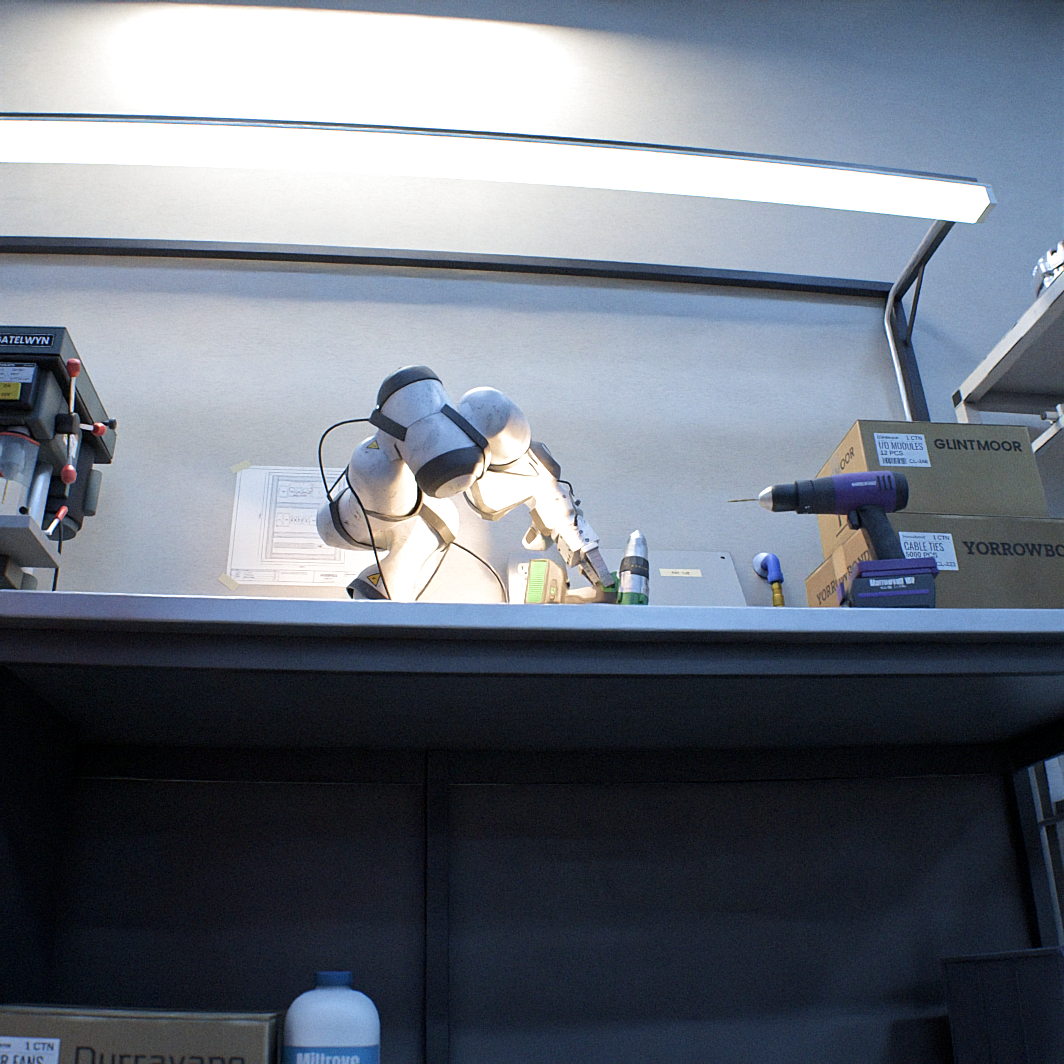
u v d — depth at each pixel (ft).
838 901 6.005
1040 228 9.196
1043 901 6.038
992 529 5.727
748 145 9.133
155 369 7.355
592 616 4.083
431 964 5.492
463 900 5.760
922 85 9.885
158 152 6.388
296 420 7.314
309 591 6.766
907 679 4.919
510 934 5.708
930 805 6.337
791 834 6.155
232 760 5.874
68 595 3.848
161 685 4.677
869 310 8.446
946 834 6.264
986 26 10.526
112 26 8.878
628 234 8.467
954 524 5.703
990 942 5.990
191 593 6.655
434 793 5.909
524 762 6.087
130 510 6.853
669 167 6.707
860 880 6.076
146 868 5.608
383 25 9.261
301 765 5.914
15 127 6.212
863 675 4.275
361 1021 3.572
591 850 5.973
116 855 5.615
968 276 8.782
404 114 8.771
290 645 4.012
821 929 5.920
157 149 6.363
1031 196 9.377
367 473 5.076
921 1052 5.659
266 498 7.017
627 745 6.066
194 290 7.698
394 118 8.736
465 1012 5.493
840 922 5.950
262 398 7.358
